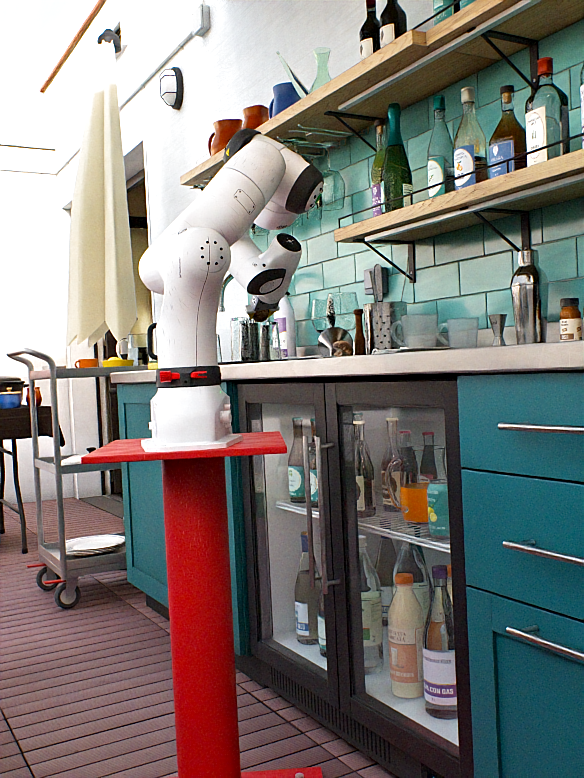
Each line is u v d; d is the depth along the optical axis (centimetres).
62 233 593.7
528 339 180.2
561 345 112.9
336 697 180.4
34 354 300.3
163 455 132.4
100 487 606.2
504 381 125.9
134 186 519.4
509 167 181.7
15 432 408.1
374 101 227.4
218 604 145.9
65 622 293.1
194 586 144.4
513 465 125.3
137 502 292.4
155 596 278.4
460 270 217.3
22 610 310.6
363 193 254.8
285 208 165.5
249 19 318.1
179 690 146.6
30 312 591.8
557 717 121.3
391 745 167.7
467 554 135.8
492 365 125.1
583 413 112.8
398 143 217.9
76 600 310.8
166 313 143.5
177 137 390.2
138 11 427.8
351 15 257.1
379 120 226.2
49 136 613.5
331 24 267.4
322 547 173.8
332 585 179.2
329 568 179.9
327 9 269.0
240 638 219.4
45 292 597.1
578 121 180.5
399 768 165.8
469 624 136.4
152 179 423.6
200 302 142.3
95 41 497.5
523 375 122.4
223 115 343.8
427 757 152.5
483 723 134.7
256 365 196.1
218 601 145.9
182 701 146.2
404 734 158.5
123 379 289.3
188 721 145.7
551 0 168.5
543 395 119.1
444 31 183.7
